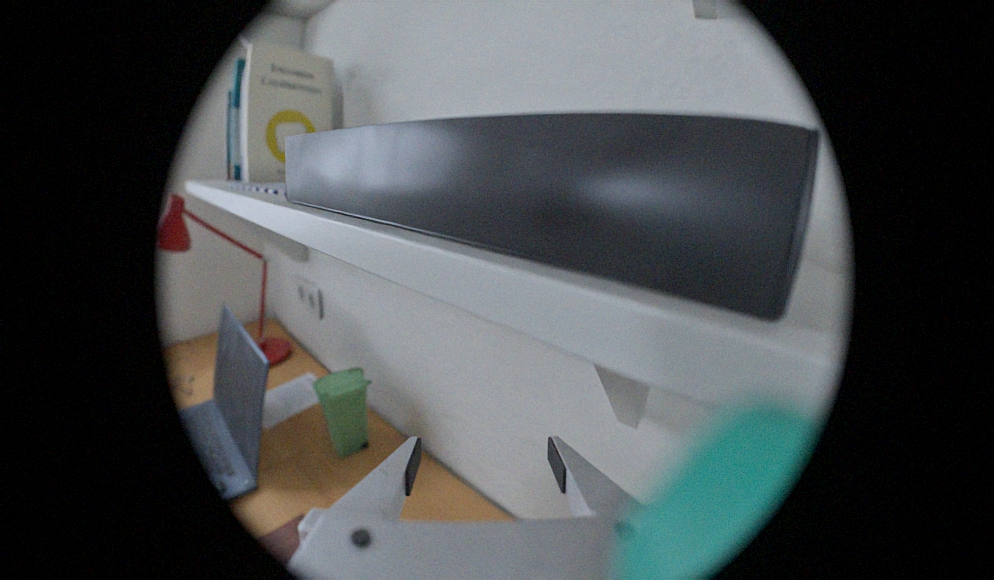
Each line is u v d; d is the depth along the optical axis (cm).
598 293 8.8
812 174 6.4
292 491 47.2
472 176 12.5
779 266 7.2
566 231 10.5
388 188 15.7
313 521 9.0
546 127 10.3
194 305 84.4
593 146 9.5
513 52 36.1
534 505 47.2
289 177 23.0
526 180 11.1
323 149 19.1
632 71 29.2
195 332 85.7
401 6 45.5
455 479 55.2
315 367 82.2
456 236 13.5
